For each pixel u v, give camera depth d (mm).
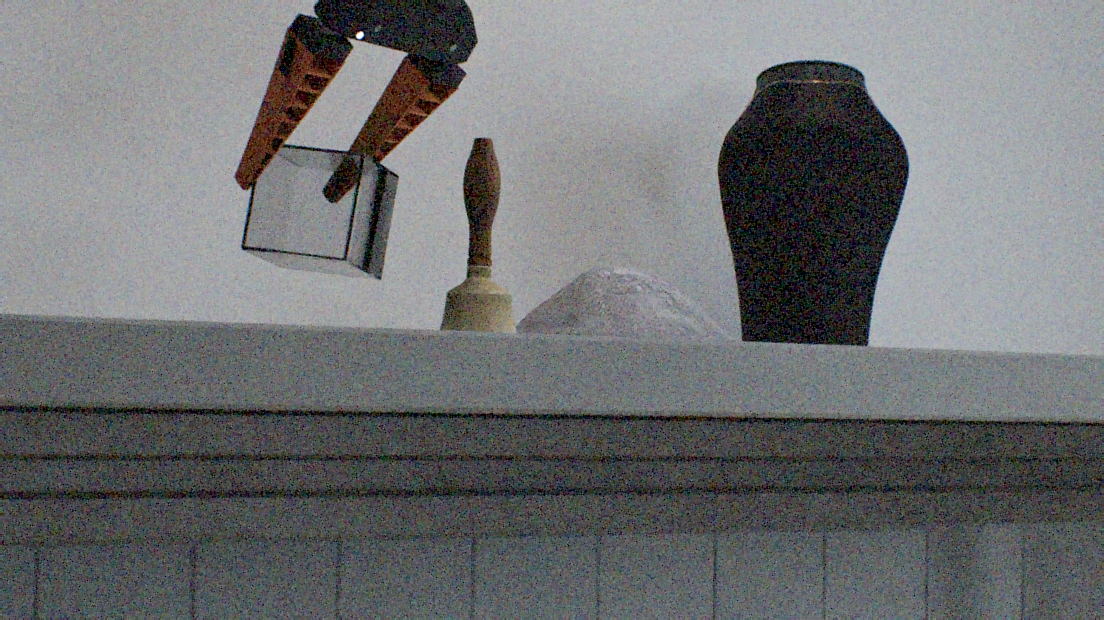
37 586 2050
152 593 2110
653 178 2242
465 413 632
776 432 690
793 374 682
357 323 2057
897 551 2606
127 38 1945
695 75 2274
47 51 1905
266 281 2009
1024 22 2526
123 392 565
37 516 562
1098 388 752
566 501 648
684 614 2440
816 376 687
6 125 1884
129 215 1940
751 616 2489
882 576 2592
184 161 1970
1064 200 2551
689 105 2269
